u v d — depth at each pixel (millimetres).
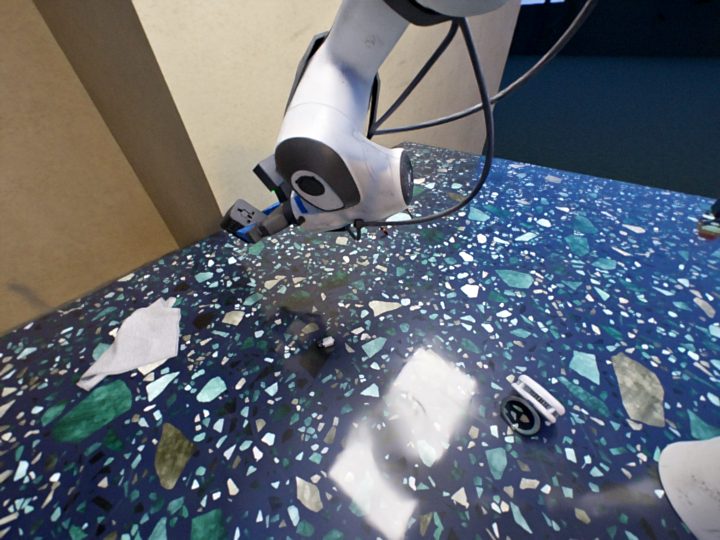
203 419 411
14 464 374
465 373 452
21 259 1083
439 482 345
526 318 533
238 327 538
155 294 616
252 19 688
